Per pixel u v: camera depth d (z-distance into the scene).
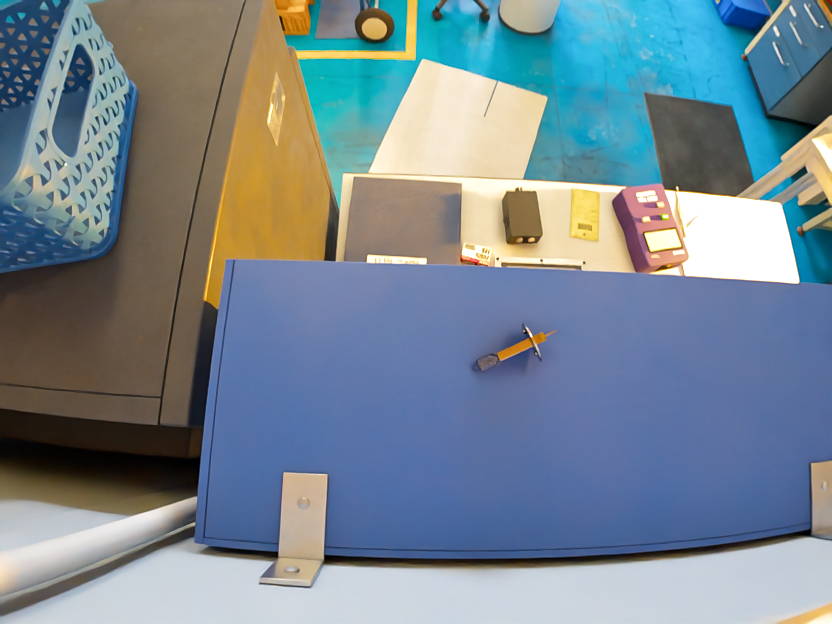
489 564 0.228
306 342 0.249
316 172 0.693
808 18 1.555
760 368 0.249
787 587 0.153
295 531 0.221
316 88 1.990
